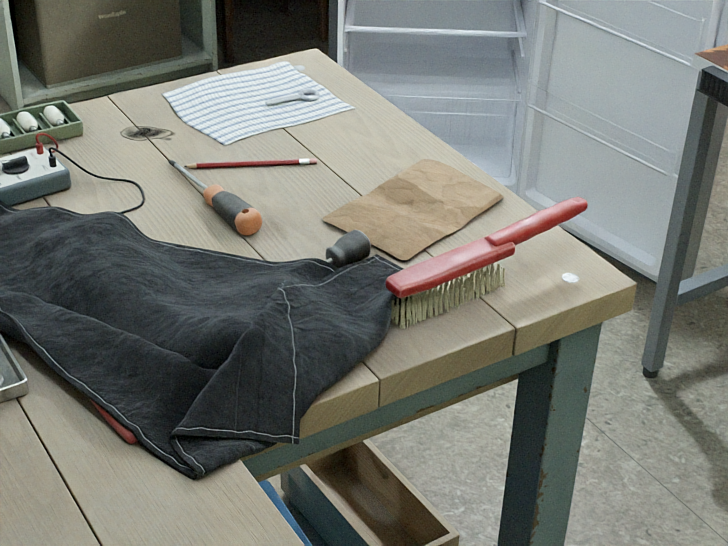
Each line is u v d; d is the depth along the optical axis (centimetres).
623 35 269.0
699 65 224.6
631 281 140.7
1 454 114.3
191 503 109.7
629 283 140.3
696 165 235.2
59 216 146.0
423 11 332.7
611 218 291.5
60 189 153.6
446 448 245.3
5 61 353.6
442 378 130.3
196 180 154.9
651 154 274.7
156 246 143.0
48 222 145.1
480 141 335.9
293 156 163.3
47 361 122.9
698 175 237.2
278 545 105.8
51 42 355.0
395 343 129.9
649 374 265.0
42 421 118.3
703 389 262.8
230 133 168.0
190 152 163.5
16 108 358.1
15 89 353.1
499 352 133.3
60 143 164.7
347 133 169.1
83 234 138.7
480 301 136.7
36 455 114.3
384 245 144.3
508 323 133.4
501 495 234.7
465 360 130.8
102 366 122.0
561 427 149.8
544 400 147.0
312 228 148.5
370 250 142.0
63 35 356.0
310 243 145.7
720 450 246.8
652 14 260.8
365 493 203.4
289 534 106.9
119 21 363.6
